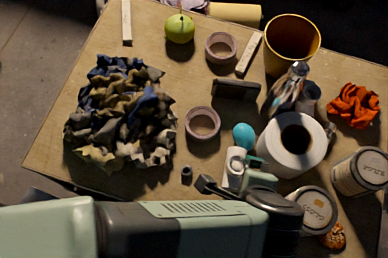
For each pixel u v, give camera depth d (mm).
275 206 367
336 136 920
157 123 869
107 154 795
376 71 1005
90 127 828
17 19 1924
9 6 1957
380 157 768
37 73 1796
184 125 913
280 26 909
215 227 308
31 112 1710
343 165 804
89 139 819
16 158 1617
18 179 1579
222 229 312
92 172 854
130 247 261
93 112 826
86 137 819
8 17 1927
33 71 1800
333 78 989
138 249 265
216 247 311
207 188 462
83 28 1918
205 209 327
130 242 260
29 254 229
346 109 912
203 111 909
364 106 956
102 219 258
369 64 1014
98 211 265
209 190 461
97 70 937
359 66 1009
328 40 1958
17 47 1853
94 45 998
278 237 359
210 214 315
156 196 838
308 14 2025
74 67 967
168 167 865
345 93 944
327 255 802
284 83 744
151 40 1014
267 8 2029
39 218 244
